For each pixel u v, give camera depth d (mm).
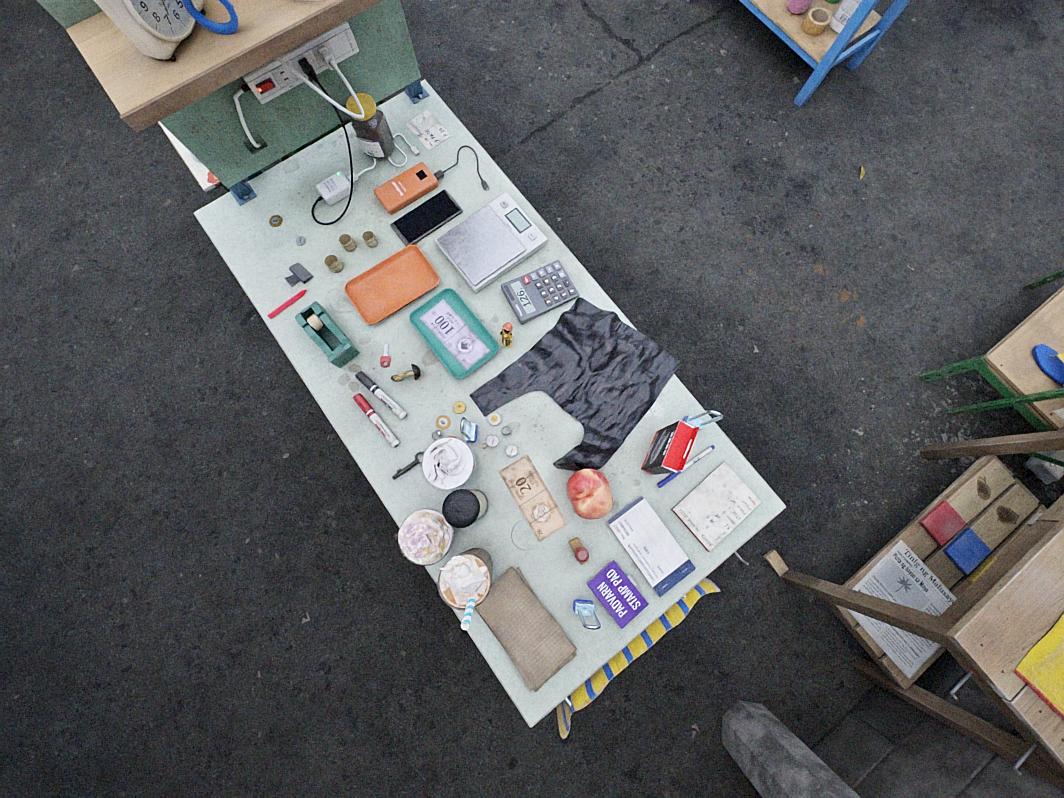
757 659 1521
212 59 610
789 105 2050
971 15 2183
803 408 1723
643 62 2098
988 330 1805
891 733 1331
